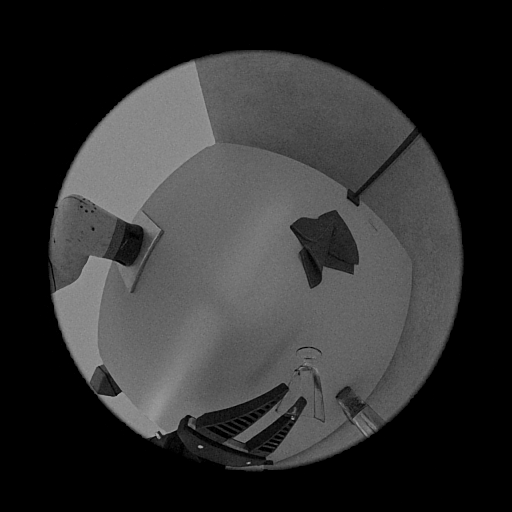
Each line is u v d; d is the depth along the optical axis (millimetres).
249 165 299
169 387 143
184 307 204
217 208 257
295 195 266
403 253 231
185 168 313
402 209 340
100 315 172
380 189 617
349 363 163
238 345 188
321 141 770
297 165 303
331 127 544
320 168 1126
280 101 494
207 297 210
